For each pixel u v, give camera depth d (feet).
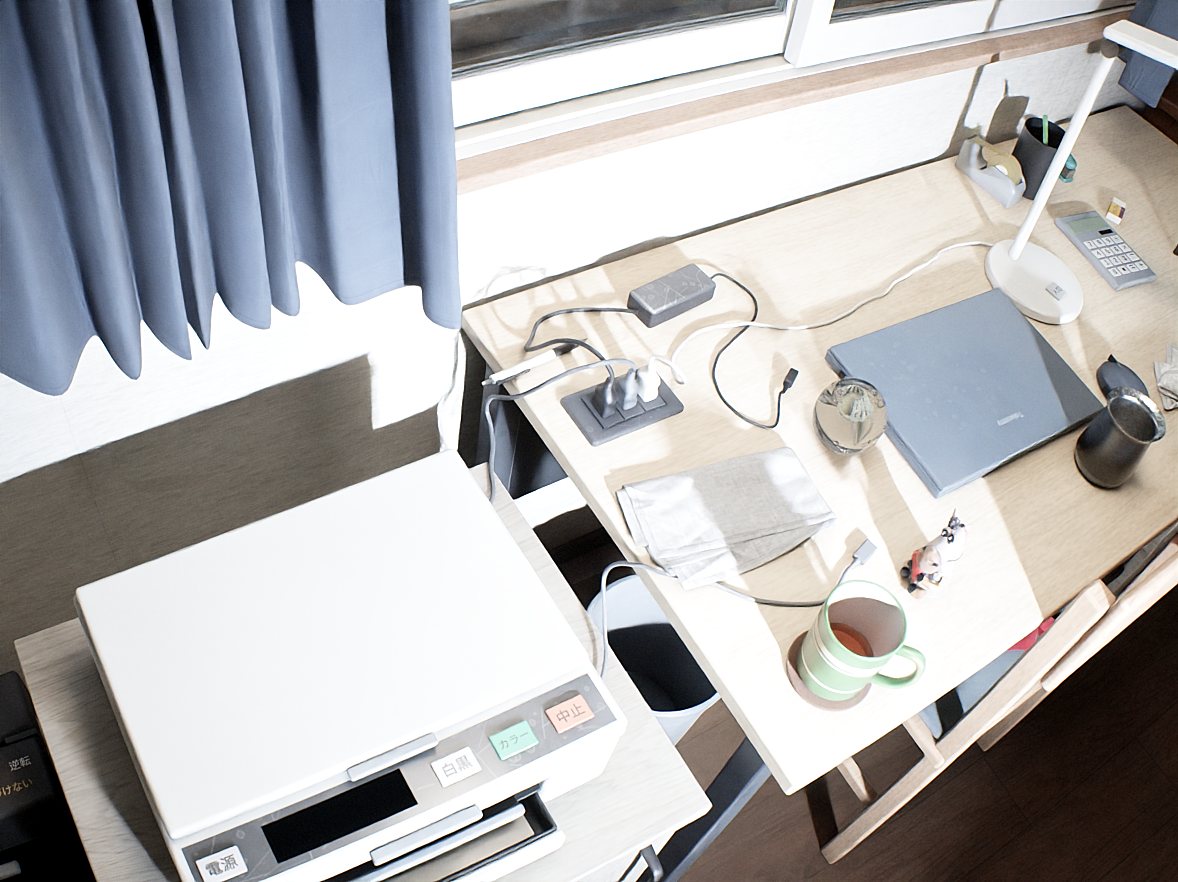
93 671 3.572
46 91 2.439
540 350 3.966
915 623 3.257
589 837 3.237
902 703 3.082
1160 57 3.238
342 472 4.582
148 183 2.687
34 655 3.601
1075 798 5.162
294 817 2.832
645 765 3.387
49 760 4.196
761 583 3.359
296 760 2.882
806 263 4.306
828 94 4.030
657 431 3.739
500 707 3.047
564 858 3.195
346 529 3.351
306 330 3.846
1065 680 5.630
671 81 3.953
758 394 3.853
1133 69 4.376
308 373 4.022
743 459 3.609
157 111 2.608
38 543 4.029
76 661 3.593
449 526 3.362
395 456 4.670
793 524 3.464
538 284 4.239
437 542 3.326
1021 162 4.603
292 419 4.176
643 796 3.320
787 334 4.047
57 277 2.933
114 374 3.577
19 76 2.462
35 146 2.634
